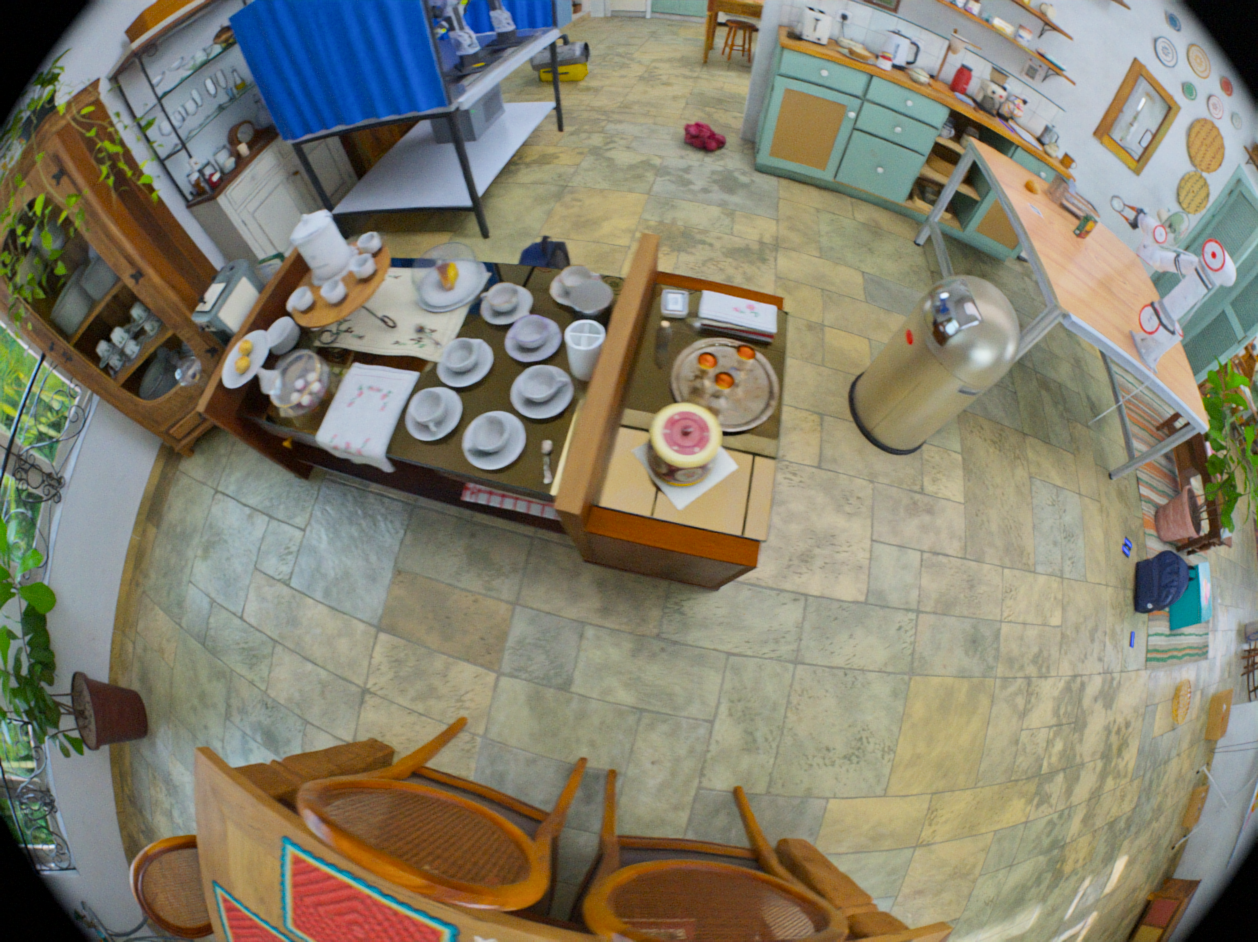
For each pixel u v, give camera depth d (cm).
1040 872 86.3
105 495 111.6
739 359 103.8
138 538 136.5
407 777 80.7
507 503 135.2
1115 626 130.3
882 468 158.6
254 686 121.1
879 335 182.1
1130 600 134.4
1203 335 152.7
